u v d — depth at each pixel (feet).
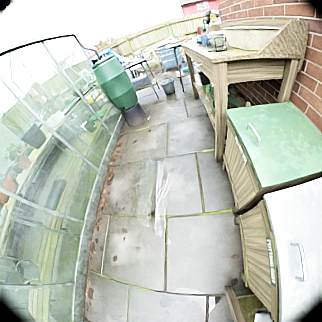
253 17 1.464
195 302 1.538
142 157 4.610
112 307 1.749
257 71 1.447
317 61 0.698
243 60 1.365
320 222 0.518
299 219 0.657
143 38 13.243
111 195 4.039
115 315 1.585
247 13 1.539
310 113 1.237
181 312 1.451
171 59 9.610
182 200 3.156
